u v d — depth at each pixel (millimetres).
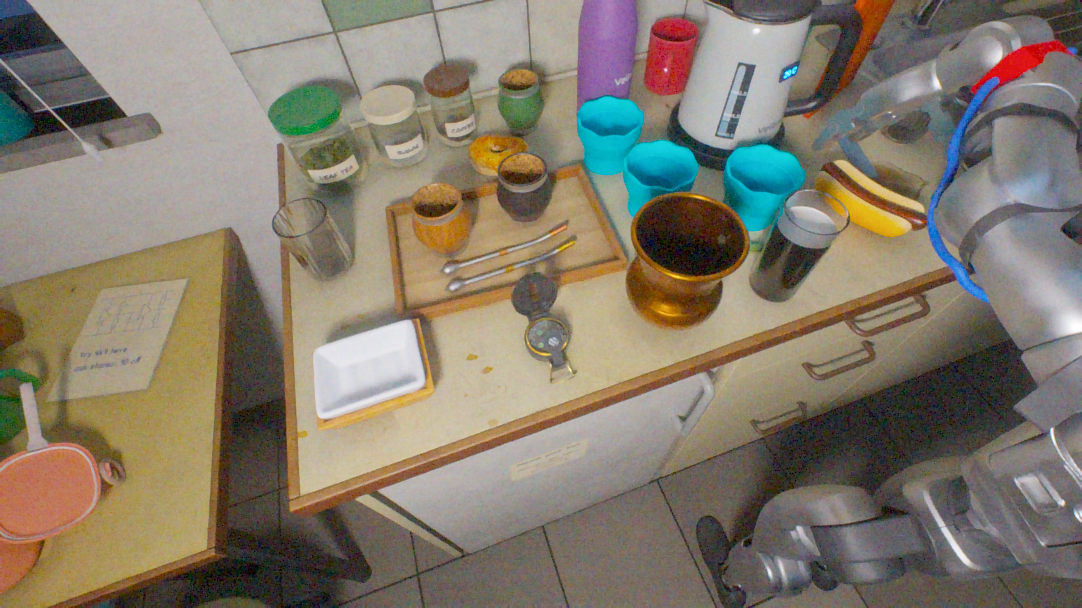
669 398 733
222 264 872
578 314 604
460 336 592
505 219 696
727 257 518
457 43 793
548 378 555
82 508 591
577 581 1201
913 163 734
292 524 1304
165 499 639
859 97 834
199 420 701
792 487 1307
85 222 826
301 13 686
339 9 698
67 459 625
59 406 723
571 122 828
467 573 1220
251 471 1391
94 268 879
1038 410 325
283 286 648
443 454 510
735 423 1015
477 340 588
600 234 672
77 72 749
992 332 1215
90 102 748
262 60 716
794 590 854
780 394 942
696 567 1207
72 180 766
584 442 762
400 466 504
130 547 607
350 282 648
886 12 753
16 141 697
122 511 632
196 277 857
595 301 614
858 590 1166
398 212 704
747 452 1363
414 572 1226
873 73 869
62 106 745
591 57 697
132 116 721
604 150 695
